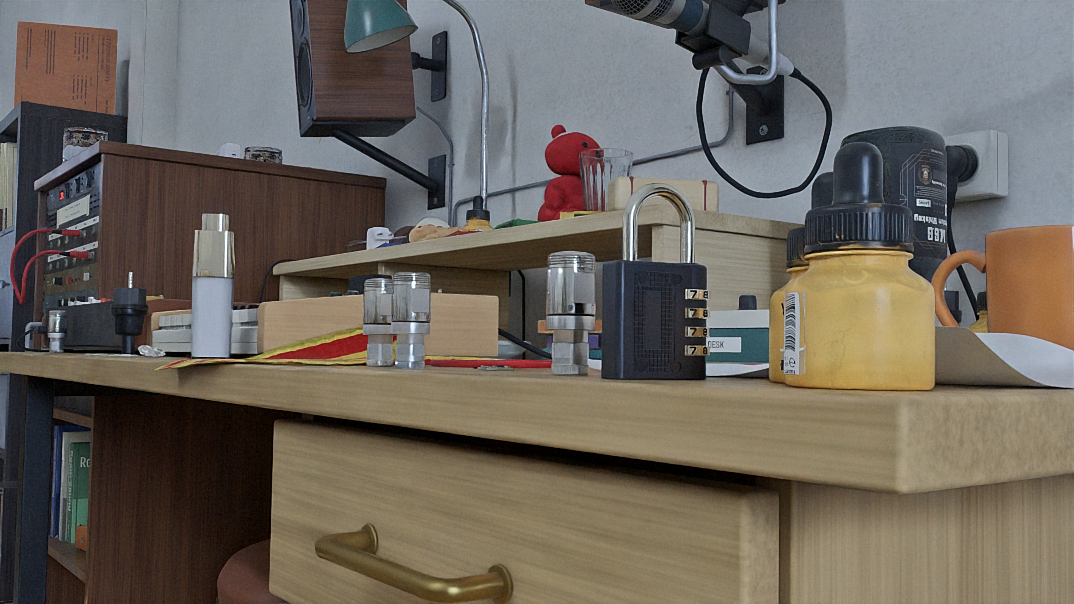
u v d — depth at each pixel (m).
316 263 1.665
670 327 0.425
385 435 0.562
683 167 1.388
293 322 0.872
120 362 0.927
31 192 3.172
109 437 1.685
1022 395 0.322
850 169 0.347
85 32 3.404
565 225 1.136
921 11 1.104
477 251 1.331
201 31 3.075
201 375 0.747
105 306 1.283
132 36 3.301
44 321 1.539
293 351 0.867
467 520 0.485
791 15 1.248
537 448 0.774
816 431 0.303
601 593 0.405
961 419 0.297
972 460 0.300
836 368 0.329
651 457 0.360
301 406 0.602
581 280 0.471
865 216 0.335
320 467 0.619
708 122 1.354
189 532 1.760
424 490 0.519
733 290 1.086
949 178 1.002
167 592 1.734
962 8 1.065
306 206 1.912
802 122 1.228
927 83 1.094
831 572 0.370
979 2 1.050
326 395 0.575
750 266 1.104
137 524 1.708
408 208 2.000
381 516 0.554
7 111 5.816
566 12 1.615
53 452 2.110
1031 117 1.001
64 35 3.388
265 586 1.034
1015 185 1.011
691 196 1.096
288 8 2.535
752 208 1.286
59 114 3.228
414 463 0.528
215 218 0.873
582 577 0.415
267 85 2.626
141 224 1.727
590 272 0.472
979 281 1.037
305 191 1.912
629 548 0.393
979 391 0.336
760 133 1.274
